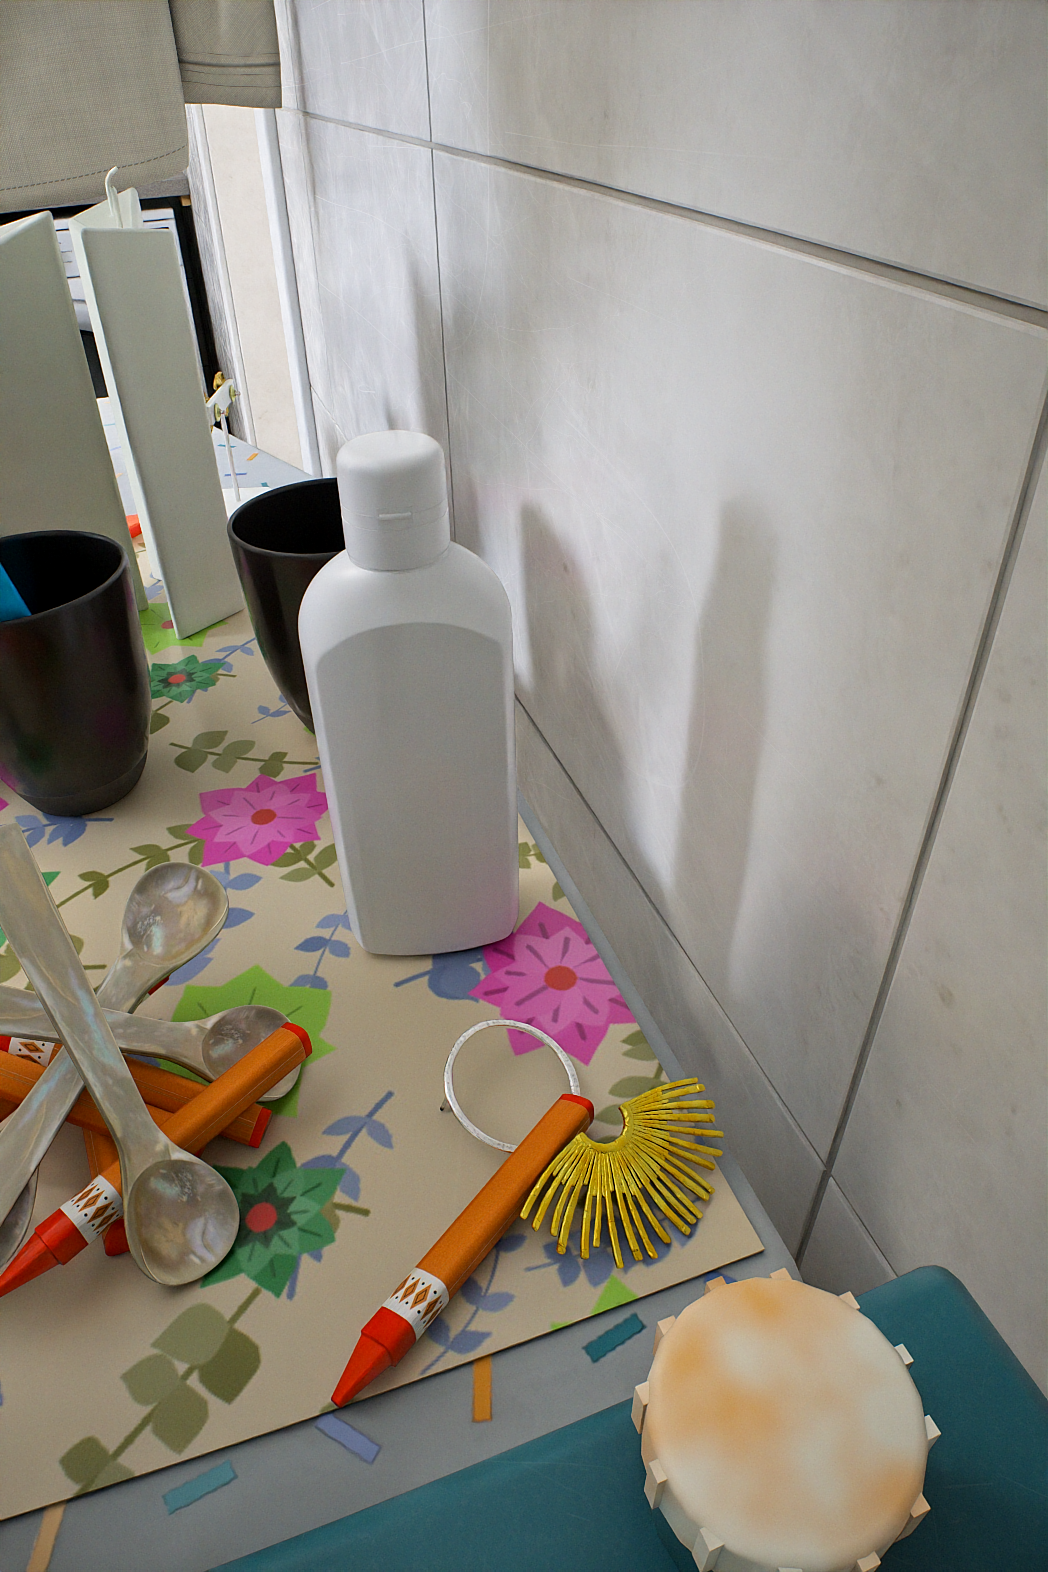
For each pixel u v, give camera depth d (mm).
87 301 494
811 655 258
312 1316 248
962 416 189
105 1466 220
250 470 736
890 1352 124
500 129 377
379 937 337
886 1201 279
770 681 280
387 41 494
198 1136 267
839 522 234
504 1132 290
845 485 228
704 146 250
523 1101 298
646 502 330
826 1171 314
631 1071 306
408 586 264
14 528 509
